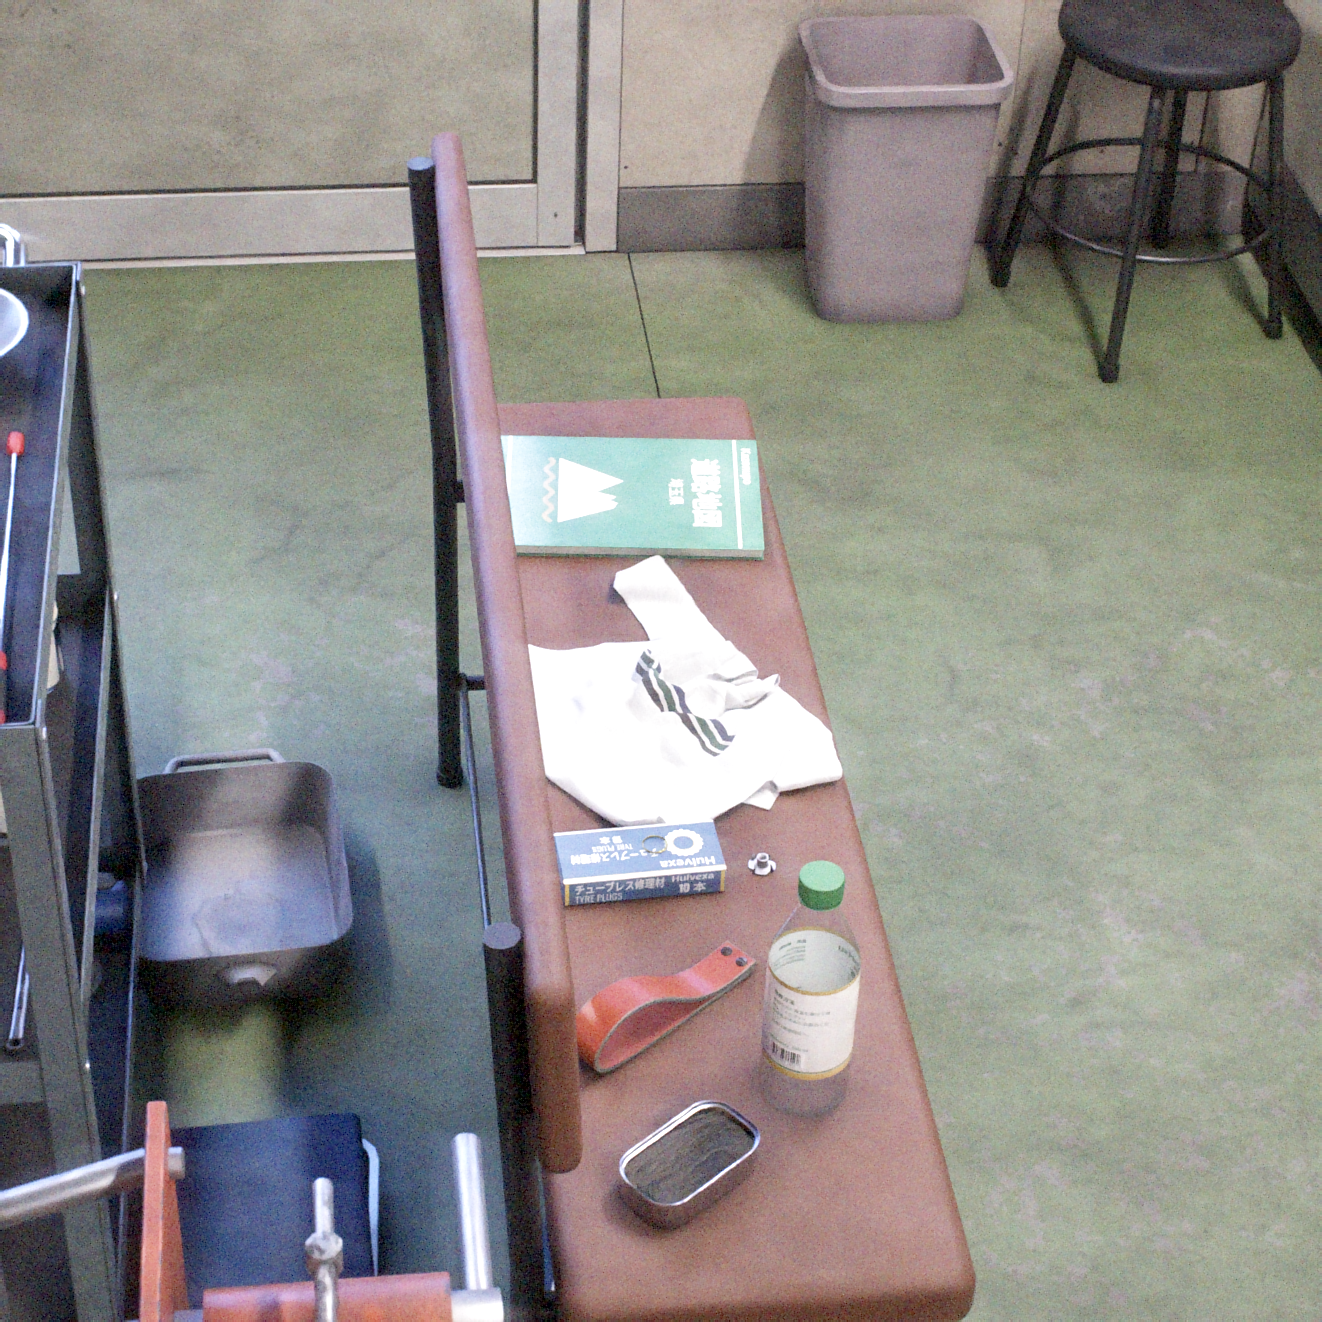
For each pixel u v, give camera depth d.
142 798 2.873
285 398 3.588
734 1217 1.954
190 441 3.502
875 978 2.148
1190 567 3.356
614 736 2.336
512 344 3.710
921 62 3.749
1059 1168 2.589
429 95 3.757
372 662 3.158
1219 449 3.564
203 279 3.818
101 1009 2.524
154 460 3.466
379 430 3.536
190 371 3.631
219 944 2.783
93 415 2.329
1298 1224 2.545
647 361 3.687
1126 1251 2.513
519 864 1.799
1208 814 2.996
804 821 2.291
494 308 3.782
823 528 3.396
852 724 3.098
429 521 3.381
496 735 1.921
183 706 3.085
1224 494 3.483
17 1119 2.416
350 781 2.993
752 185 3.874
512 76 3.754
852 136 3.591
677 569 2.564
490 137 3.806
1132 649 3.223
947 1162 2.590
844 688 3.148
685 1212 1.938
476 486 2.137
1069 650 3.218
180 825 2.903
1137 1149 2.611
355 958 2.779
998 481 3.489
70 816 2.251
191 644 3.173
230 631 3.195
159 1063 2.657
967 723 3.106
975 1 3.745
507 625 1.994
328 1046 2.682
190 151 3.766
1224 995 2.777
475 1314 1.366
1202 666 3.202
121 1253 2.265
